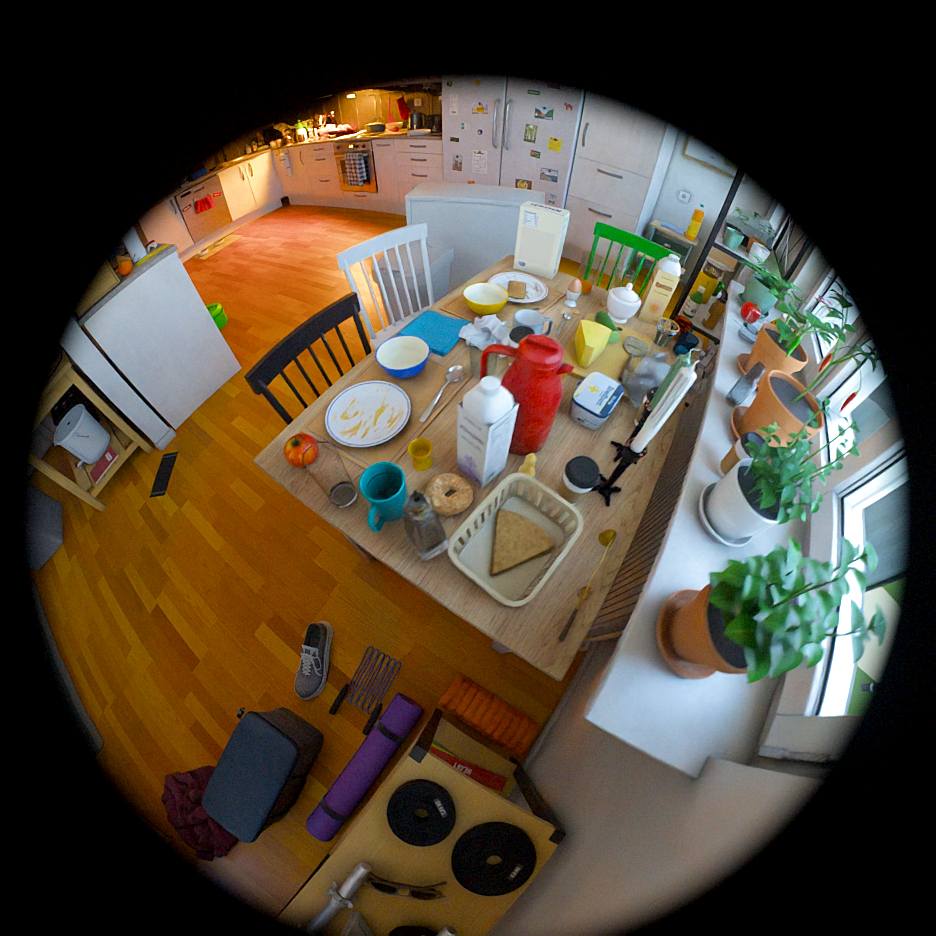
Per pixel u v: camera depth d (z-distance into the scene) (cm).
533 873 47.8
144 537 138.6
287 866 85.3
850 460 43.7
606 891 33.7
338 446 72.0
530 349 51.7
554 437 74.6
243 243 285.1
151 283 108.2
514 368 56.1
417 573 61.2
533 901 44.5
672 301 234.4
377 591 133.0
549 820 56.0
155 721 103.6
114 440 146.1
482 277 103.7
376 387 77.4
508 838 50.1
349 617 128.3
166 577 130.9
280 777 82.7
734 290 96.2
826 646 35.3
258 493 150.1
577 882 40.5
